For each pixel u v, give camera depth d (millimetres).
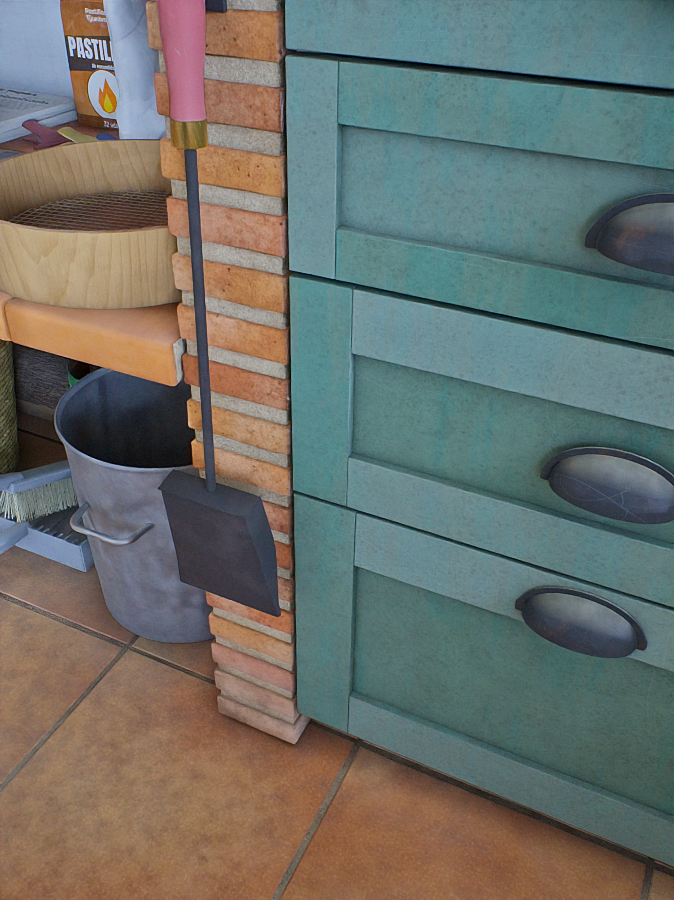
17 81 1369
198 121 545
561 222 518
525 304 548
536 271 533
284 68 555
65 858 846
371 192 563
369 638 802
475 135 506
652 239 470
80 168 951
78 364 1327
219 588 798
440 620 747
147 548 977
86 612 1122
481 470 642
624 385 548
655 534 605
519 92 482
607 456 576
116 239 719
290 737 945
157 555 984
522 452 618
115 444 1138
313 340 637
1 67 1369
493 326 566
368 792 911
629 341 540
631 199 484
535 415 597
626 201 486
